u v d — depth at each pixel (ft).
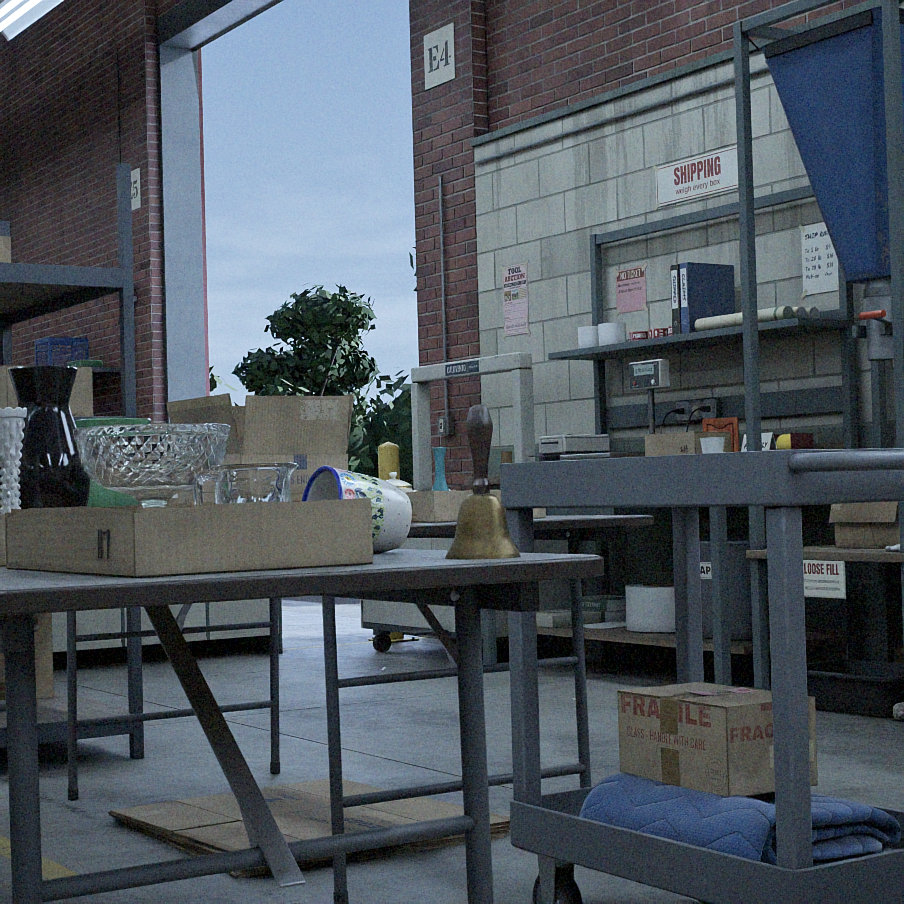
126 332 16.842
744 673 22.753
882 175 18.379
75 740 14.545
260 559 4.649
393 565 4.768
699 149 23.630
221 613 26.793
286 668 25.058
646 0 25.085
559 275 26.462
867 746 16.276
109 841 12.757
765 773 8.945
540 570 4.896
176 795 14.645
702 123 23.566
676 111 24.038
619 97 25.130
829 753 15.923
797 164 22.002
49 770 16.193
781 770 7.947
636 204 24.819
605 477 9.001
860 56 18.202
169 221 40.594
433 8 29.522
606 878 11.111
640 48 25.218
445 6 29.220
